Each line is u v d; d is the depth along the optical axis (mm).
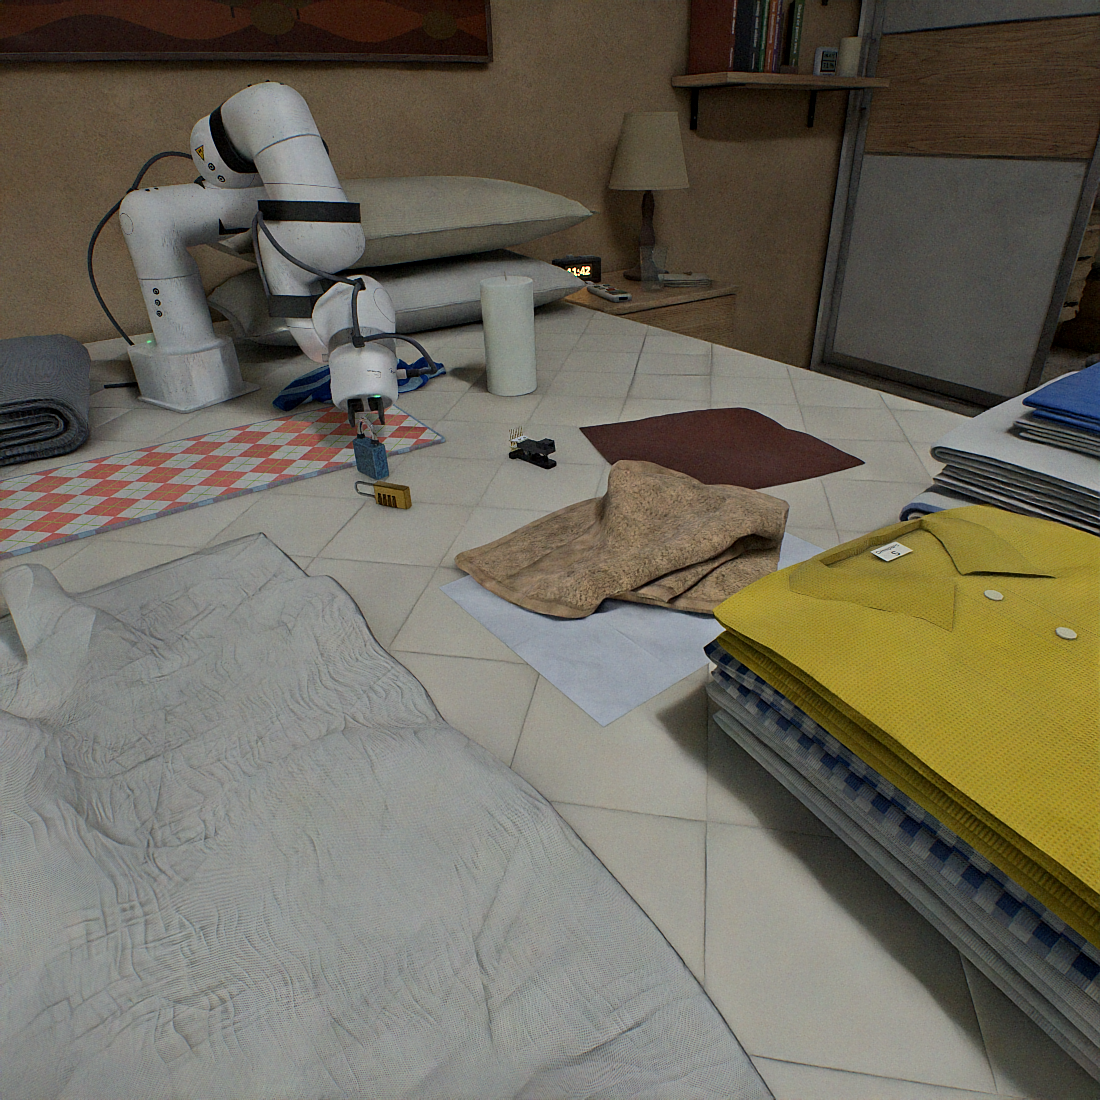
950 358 2373
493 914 345
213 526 708
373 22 1471
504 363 1001
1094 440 523
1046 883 264
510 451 852
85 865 345
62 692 481
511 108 1737
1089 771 282
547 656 522
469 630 551
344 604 527
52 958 321
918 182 2279
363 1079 284
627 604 575
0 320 1345
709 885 361
